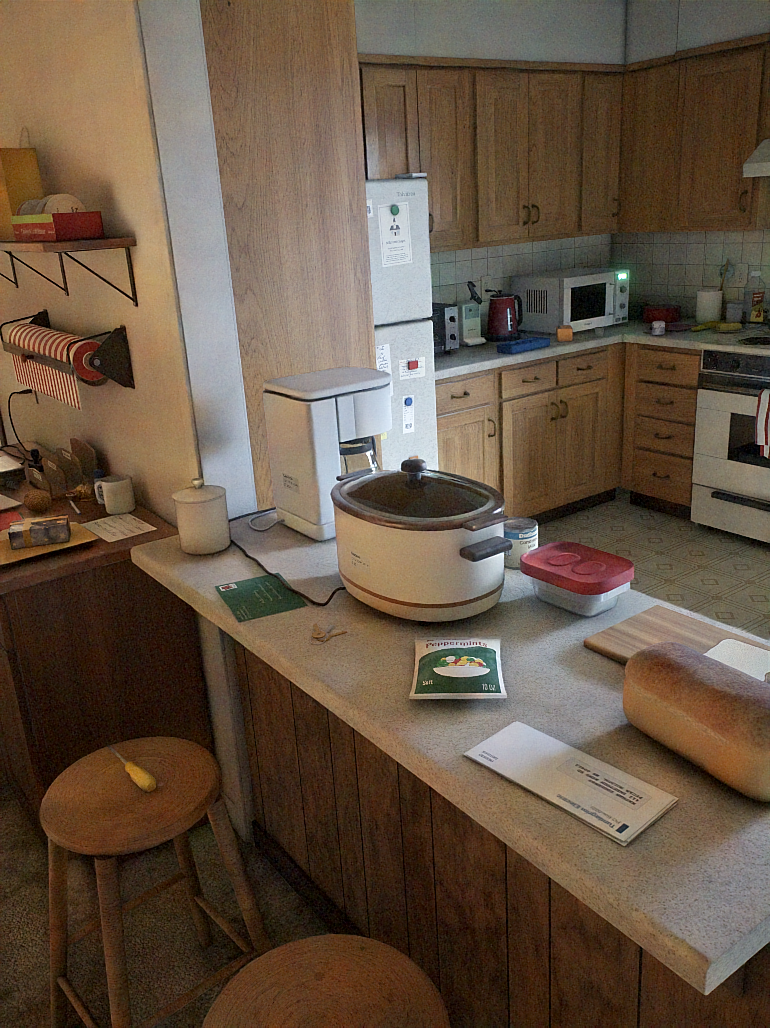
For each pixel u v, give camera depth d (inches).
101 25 75.33
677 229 174.21
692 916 35.47
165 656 90.15
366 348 90.88
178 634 90.42
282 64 78.62
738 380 155.27
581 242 196.48
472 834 59.79
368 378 75.94
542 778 43.73
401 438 139.04
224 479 82.60
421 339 136.74
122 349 88.92
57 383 93.66
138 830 60.17
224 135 77.05
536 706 50.34
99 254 89.00
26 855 95.09
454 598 58.76
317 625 61.02
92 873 91.83
